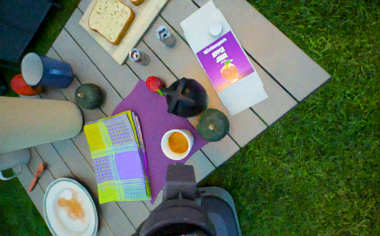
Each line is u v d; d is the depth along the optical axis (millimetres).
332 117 886
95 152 456
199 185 1122
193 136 389
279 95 334
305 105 923
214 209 853
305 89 320
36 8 1245
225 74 352
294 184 947
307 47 907
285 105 332
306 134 928
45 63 414
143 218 440
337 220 906
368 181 859
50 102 412
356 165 870
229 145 367
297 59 322
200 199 189
